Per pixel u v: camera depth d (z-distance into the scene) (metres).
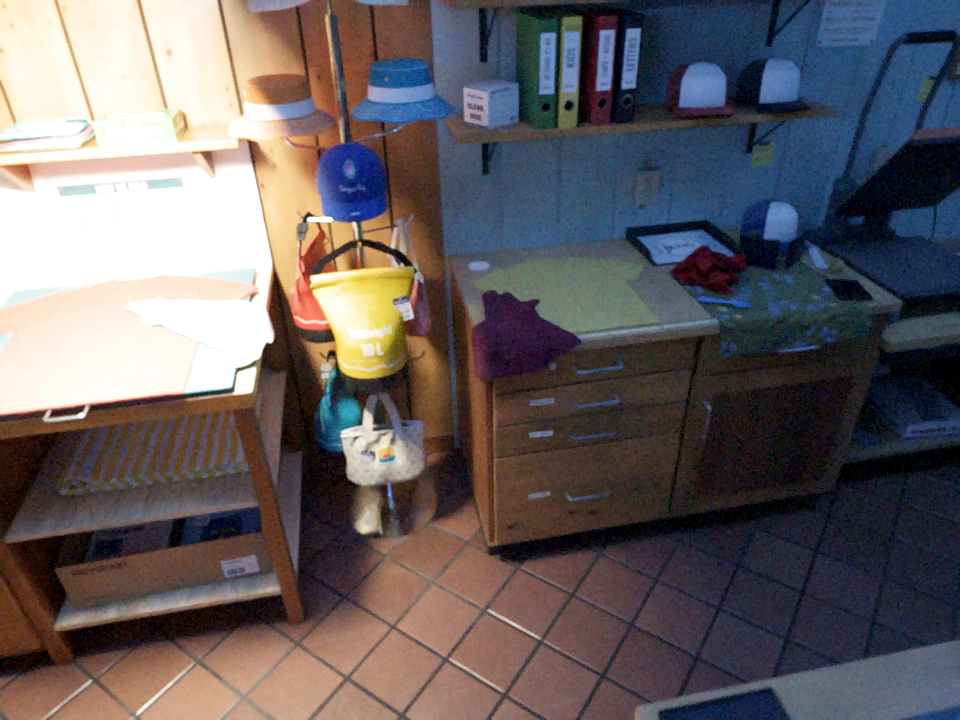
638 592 2.192
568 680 1.942
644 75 2.168
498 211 2.313
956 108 2.440
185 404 1.595
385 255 2.318
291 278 2.297
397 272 1.888
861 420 2.650
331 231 2.246
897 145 2.473
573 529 2.255
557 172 2.281
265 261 2.224
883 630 2.055
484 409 1.972
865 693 0.991
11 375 1.647
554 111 1.927
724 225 2.510
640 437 2.103
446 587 2.228
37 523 1.790
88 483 1.887
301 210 2.184
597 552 2.338
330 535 2.429
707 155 2.352
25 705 1.916
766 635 2.050
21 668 2.013
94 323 1.860
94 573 1.942
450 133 2.147
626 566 2.284
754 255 2.194
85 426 1.575
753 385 2.072
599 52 1.866
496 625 2.100
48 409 1.529
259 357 1.774
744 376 2.046
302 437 2.645
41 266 2.097
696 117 2.033
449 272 2.397
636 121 2.008
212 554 2.003
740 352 1.965
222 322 1.791
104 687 1.958
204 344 1.760
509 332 1.874
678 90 2.176
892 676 1.012
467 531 2.431
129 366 1.669
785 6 2.139
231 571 2.054
